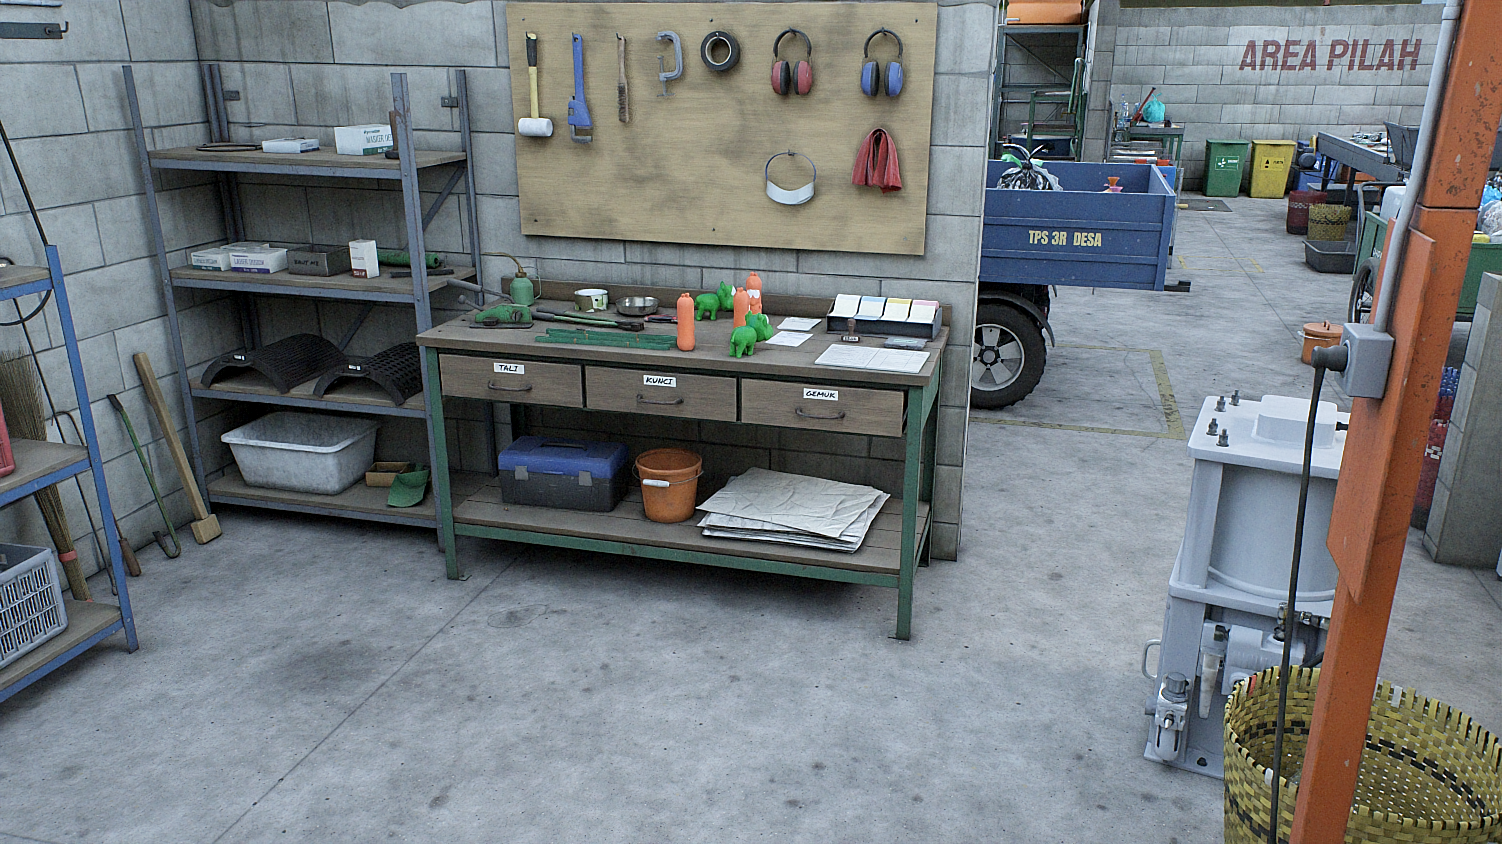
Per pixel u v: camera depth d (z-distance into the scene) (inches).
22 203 134.23
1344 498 64.62
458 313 161.13
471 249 156.79
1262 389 229.97
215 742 114.19
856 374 123.65
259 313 169.69
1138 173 241.30
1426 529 158.83
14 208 133.29
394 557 154.16
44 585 121.28
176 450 155.02
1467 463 149.65
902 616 132.61
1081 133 365.79
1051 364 246.88
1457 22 54.54
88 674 126.27
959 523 153.77
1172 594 105.99
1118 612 140.52
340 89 154.51
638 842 100.09
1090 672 127.22
